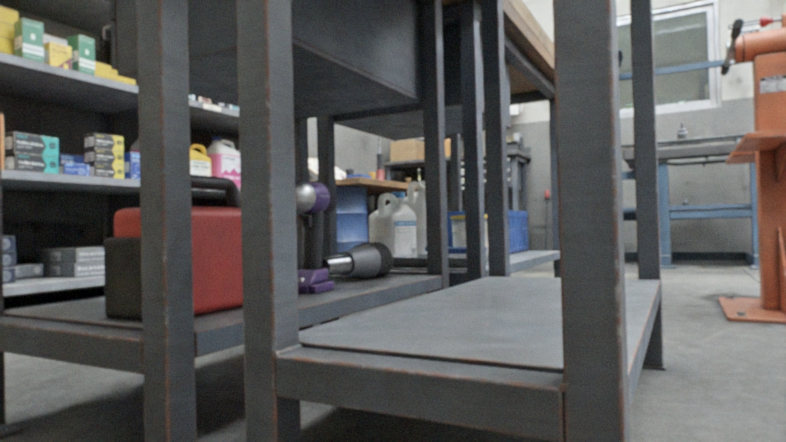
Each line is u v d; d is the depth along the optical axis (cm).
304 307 79.9
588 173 37.8
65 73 203.4
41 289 193.5
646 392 90.9
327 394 48.3
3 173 183.7
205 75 102.3
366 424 79.4
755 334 134.2
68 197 250.9
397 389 45.0
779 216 161.2
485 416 41.4
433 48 127.2
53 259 223.4
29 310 83.7
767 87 162.6
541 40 182.9
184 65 61.6
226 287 77.4
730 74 410.5
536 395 39.5
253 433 52.5
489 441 72.0
